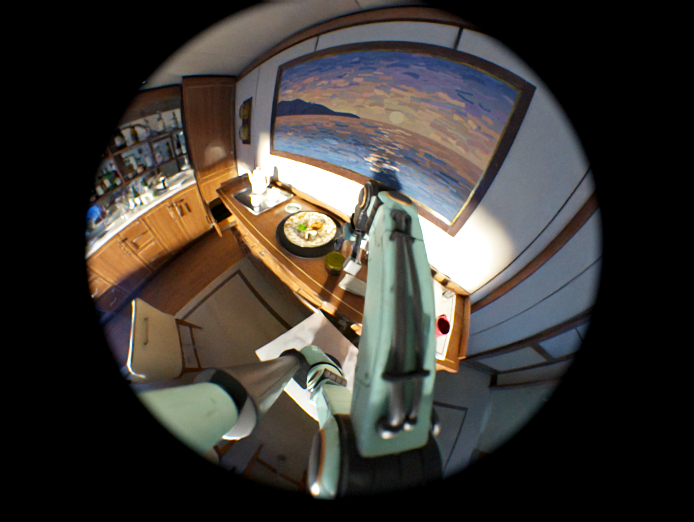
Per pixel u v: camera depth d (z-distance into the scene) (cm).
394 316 5.8
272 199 81.4
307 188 88.2
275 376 8.8
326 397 9.5
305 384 25.3
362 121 44.4
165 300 64.5
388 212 11.5
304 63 29.5
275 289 117.8
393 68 21.4
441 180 42.1
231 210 71.3
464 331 42.8
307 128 58.8
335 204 82.9
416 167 45.4
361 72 27.4
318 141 61.2
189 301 82.1
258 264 102.5
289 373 13.9
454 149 32.0
